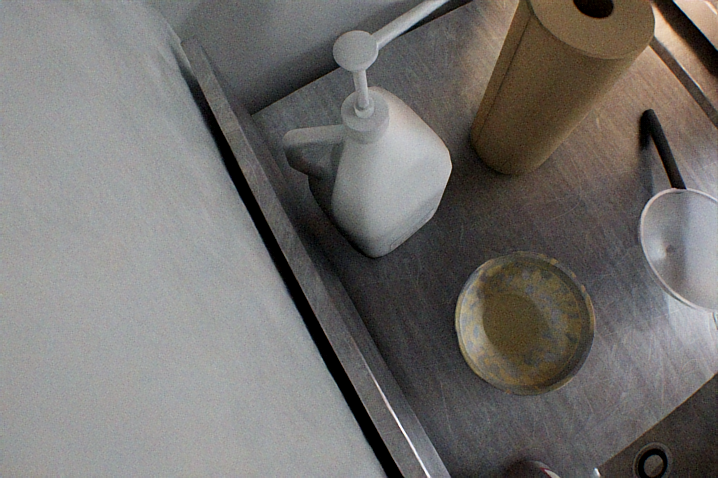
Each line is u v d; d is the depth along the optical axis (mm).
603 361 491
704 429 673
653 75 583
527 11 313
